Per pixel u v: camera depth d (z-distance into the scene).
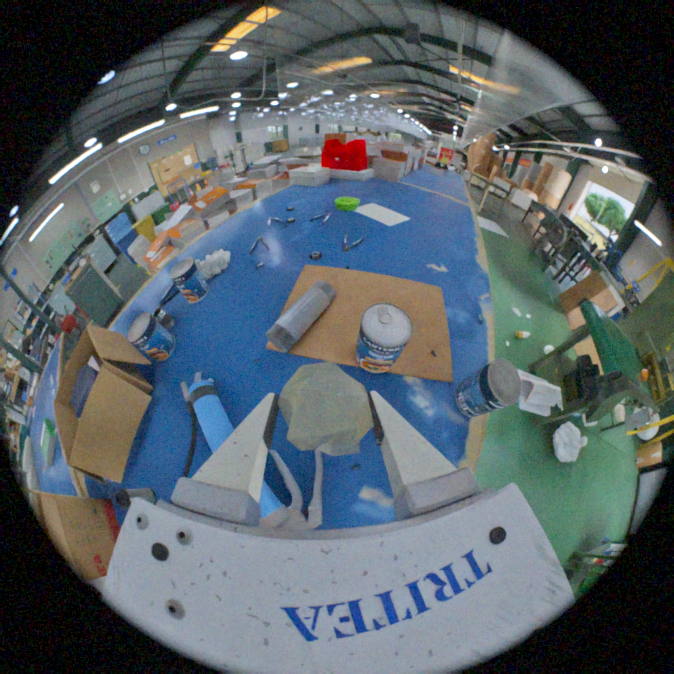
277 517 0.199
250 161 5.099
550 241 1.799
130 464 0.227
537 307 1.563
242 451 0.065
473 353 0.401
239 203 1.004
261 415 0.086
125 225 2.282
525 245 2.523
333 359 0.390
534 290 1.732
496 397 0.236
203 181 3.906
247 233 0.687
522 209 5.066
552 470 0.686
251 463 0.061
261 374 0.374
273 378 0.370
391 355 0.306
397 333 0.293
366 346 0.310
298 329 0.374
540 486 0.651
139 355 0.325
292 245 0.615
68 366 0.177
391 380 0.371
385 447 0.078
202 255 0.622
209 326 0.436
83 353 0.234
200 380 0.330
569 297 1.521
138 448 0.254
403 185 1.136
